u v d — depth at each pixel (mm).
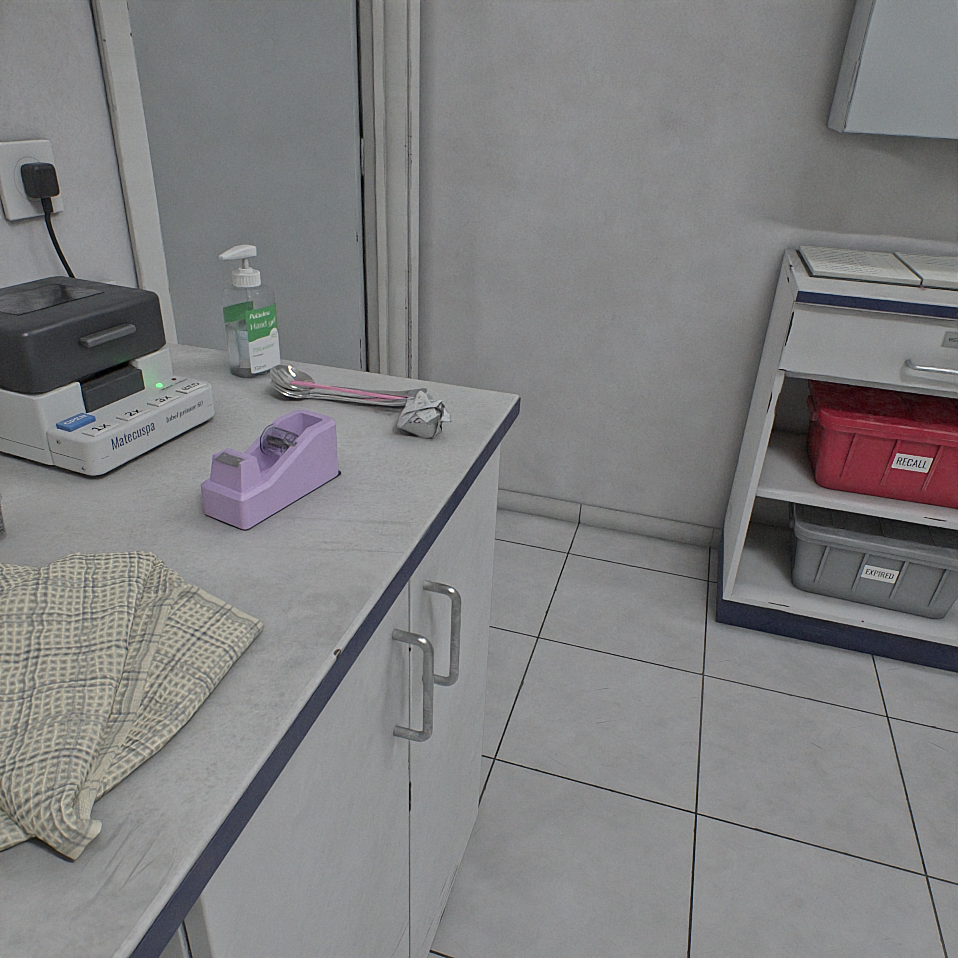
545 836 1409
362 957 767
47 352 684
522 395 2289
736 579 1969
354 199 2029
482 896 1301
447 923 1257
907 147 1738
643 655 1868
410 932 960
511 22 1864
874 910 1307
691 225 1944
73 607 480
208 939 449
